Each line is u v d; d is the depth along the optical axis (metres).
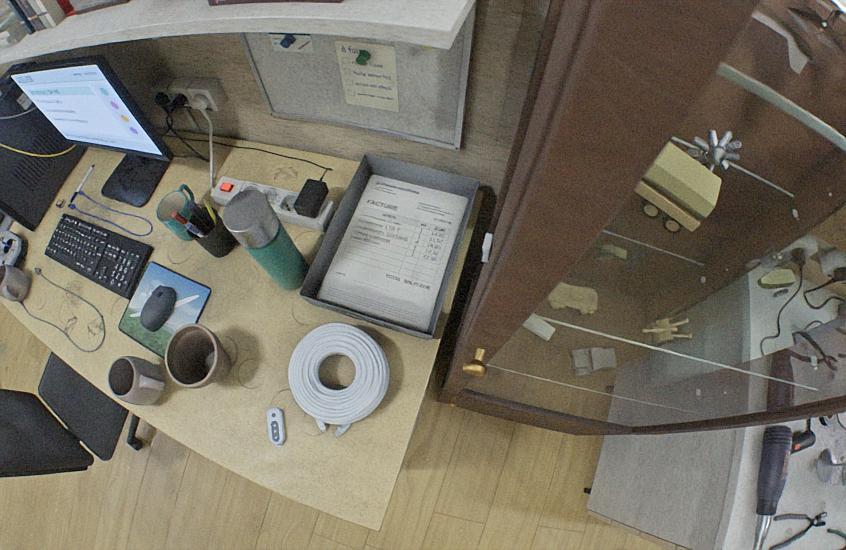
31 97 0.553
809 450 0.471
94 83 0.475
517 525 1.157
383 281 0.717
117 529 1.042
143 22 0.281
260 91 0.709
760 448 0.487
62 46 0.309
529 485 1.218
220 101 0.727
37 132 0.681
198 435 0.594
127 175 0.823
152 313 0.647
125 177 0.820
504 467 1.248
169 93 0.704
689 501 0.627
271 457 0.588
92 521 1.035
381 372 0.602
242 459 0.583
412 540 1.136
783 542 0.397
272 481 0.570
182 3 0.290
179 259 0.737
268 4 0.269
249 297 0.706
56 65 0.436
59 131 0.693
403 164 0.774
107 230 0.748
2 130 0.561
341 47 0.552
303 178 0.819
